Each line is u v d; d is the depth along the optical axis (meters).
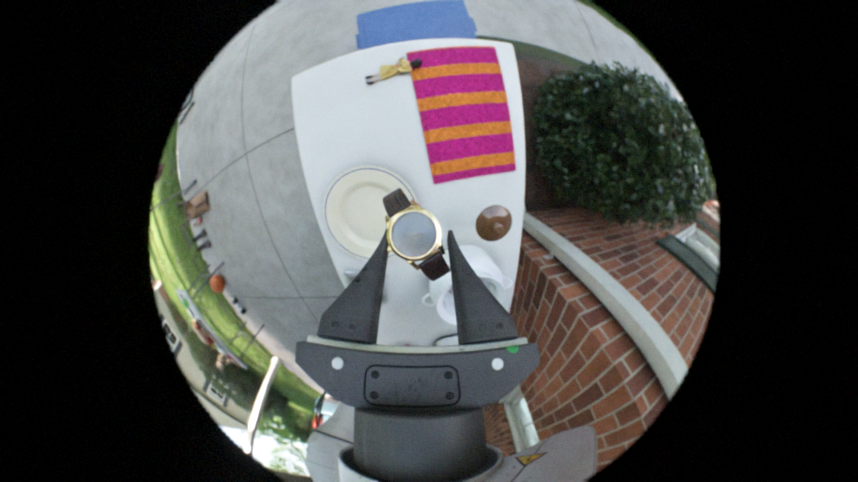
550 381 0.565
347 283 0.558
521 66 0.804
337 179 0.406
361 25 0.469
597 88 0.473
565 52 0.715
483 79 0.339
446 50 0.300
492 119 0.387
